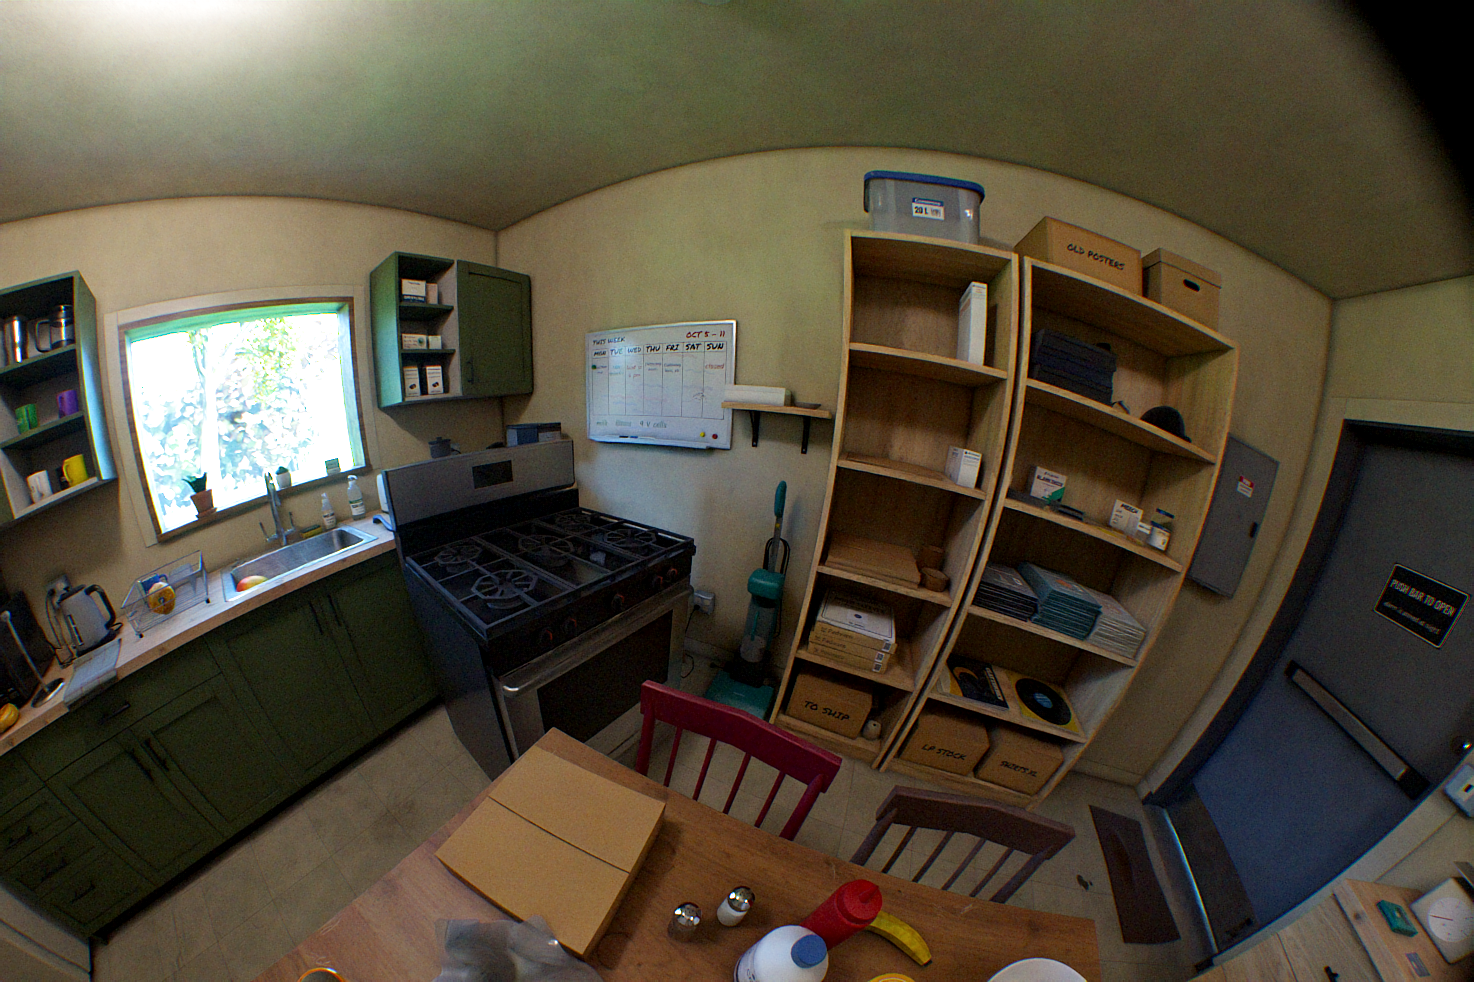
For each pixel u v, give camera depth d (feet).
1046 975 0.467
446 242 4.906
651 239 4.401
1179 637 1.805
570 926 1.123
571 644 3.128
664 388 5.384
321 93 1.075
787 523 5.232
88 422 1.292
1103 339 1.650
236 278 2.516
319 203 2.868
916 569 3.615
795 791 4.320
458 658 3.247
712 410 5.135
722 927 1.259
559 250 5.203
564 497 4.998
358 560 3.914
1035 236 1.399
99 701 1.442
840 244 3.188
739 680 5.941
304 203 2.692
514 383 6.297
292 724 3.525
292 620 3.404
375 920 1.160
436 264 4.369
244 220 2.151
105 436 1.701
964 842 3.099
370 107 1.551
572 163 3.515
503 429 7.621
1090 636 2.285
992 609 2.992
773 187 3.190
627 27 1.125
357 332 4.399
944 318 2.876
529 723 3.053
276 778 3.319
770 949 0.895
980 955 0.797
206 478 3.191
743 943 1.180
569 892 1.252
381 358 4.668
